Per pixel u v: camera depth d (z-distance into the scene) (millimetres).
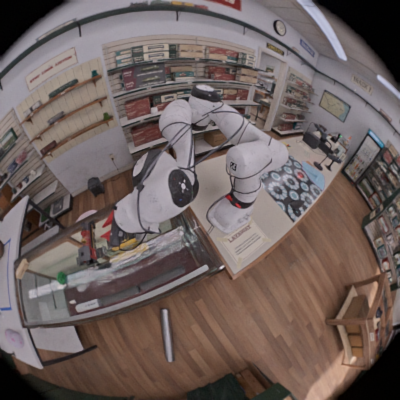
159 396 454
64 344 542
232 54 1135
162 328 969
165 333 931
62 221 1654
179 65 1131
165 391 519
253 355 783
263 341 868
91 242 508
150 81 1098
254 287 1234
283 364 609
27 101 456
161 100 1373
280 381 434
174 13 456
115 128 1558
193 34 817
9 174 728
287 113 2611
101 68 804
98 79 900
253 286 1241
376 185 1360
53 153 1208
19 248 548
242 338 928
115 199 1869
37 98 545
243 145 359
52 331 568
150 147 1744
